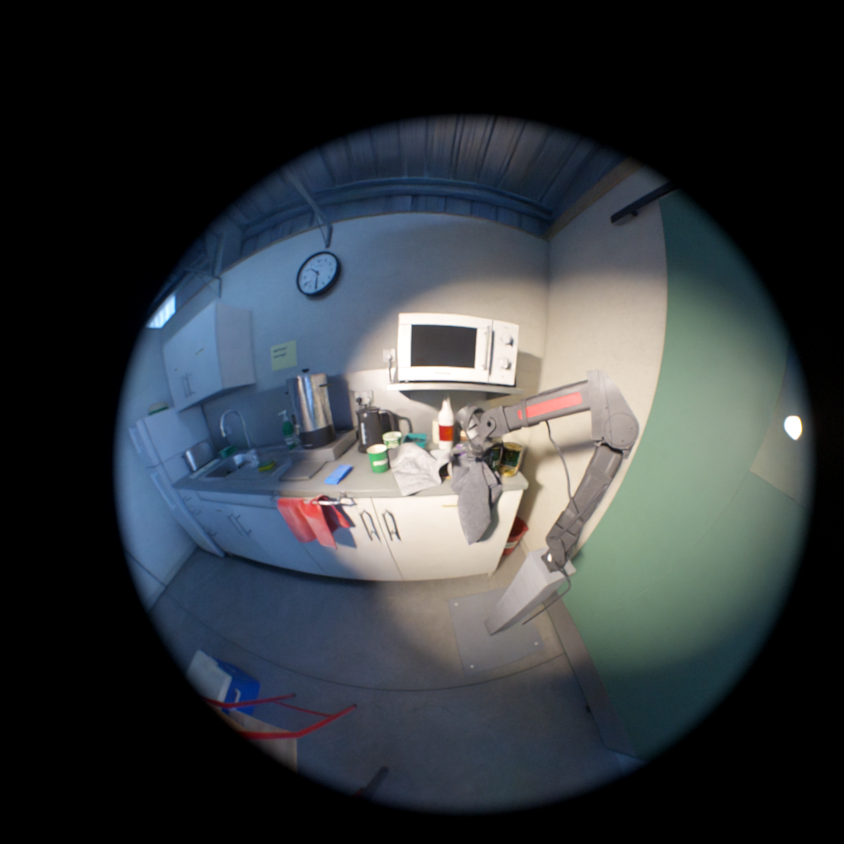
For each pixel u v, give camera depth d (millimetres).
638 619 298
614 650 326
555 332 793
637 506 419
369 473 648
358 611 774
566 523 305
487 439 426
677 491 280
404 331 486
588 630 497
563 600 725
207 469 449
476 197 390
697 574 169
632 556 406
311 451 658
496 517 758
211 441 600
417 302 701
